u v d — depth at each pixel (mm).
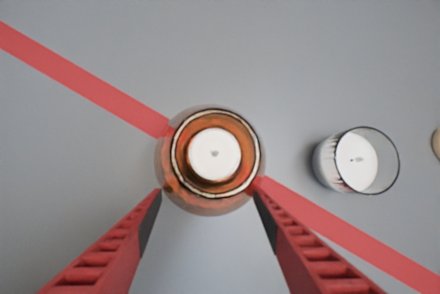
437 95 318
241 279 260
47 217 253
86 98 276
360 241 277
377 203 287
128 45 291
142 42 293
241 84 296
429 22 335
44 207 254
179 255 258
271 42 309
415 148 303
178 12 304
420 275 277
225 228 267
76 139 268
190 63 294
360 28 324
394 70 318
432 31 333
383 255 277
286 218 121
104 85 280
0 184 254
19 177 256
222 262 261
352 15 326
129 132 274
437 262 282
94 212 257
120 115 276
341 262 86
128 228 119
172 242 259
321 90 304
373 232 281
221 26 306
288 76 303
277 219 120
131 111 278
